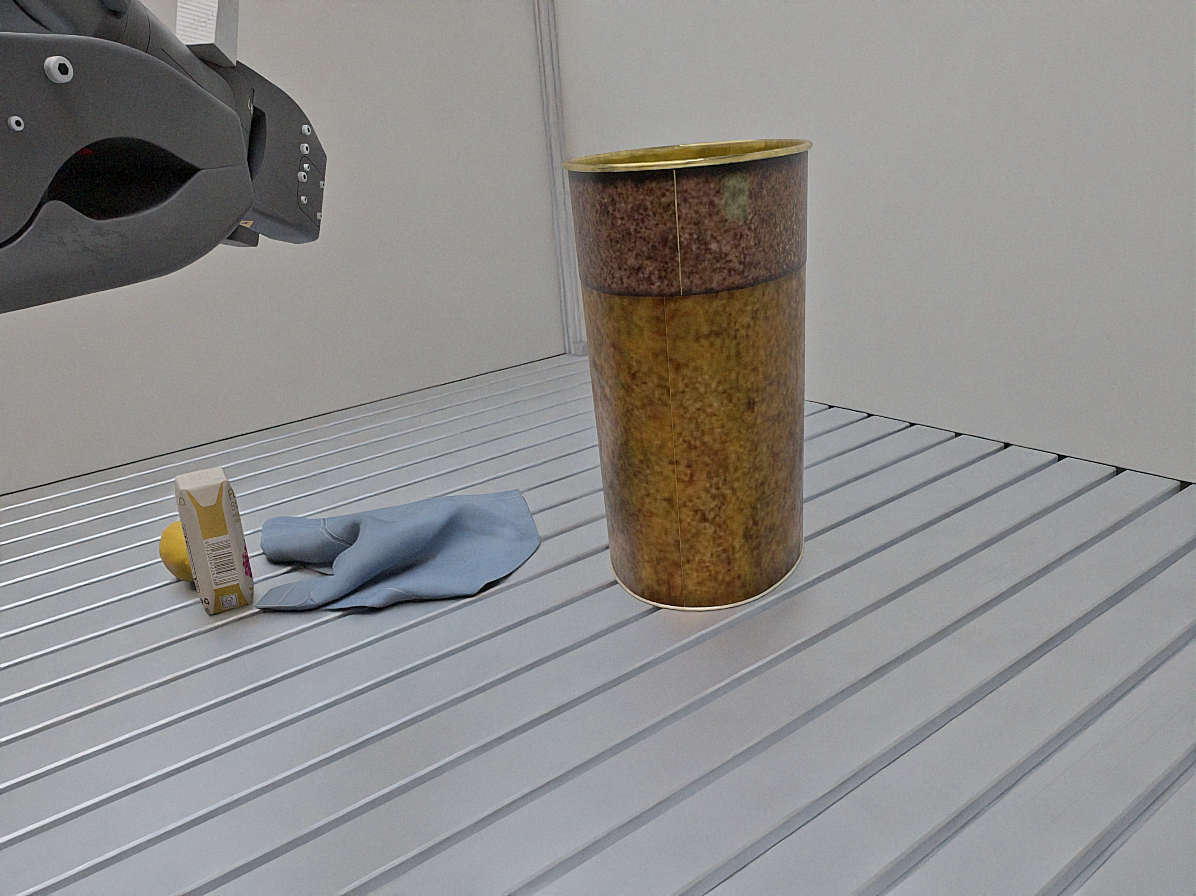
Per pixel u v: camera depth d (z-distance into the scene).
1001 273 0.929
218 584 0.744
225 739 0.594
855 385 1.098
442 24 1.263
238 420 1.205
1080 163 0.847
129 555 0.876
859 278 1.057
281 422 1.239
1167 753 0.514
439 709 0.614
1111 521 0.783
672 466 0.661
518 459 1.040
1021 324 0.926
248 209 0.314
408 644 0.685
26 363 1.052
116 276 0.262
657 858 0.471
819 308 1.110
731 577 0.691
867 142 1.006
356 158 1.229
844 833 0.477
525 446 1.083
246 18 1.117
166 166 0.291
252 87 0.569
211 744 0.590
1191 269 0.800
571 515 0.883
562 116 1.378
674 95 1.201
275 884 0.475
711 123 1.166
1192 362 0.817
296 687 0.643
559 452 1.052
